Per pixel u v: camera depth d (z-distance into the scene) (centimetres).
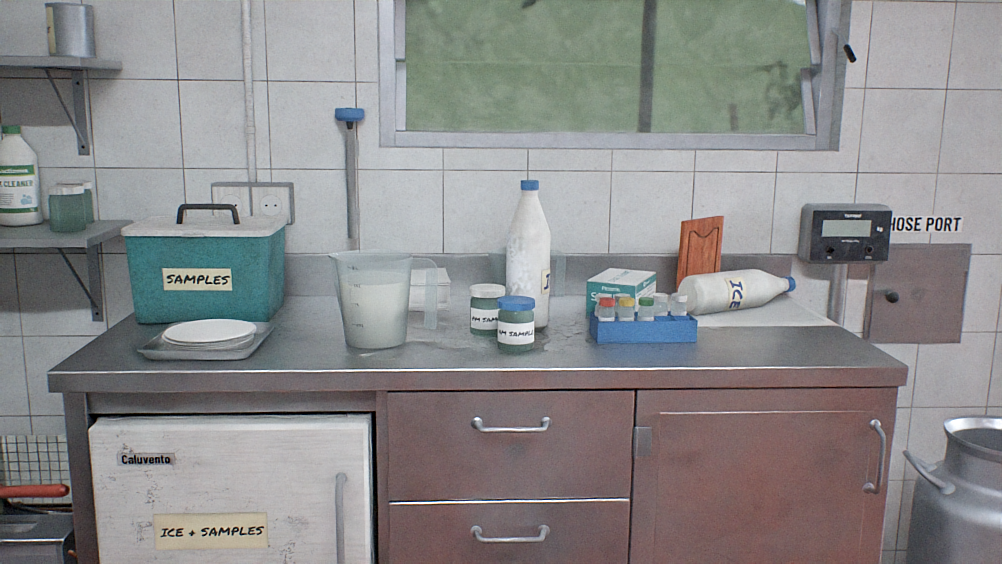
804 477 166.1
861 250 209.7
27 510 186.0
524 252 177.1
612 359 163.7
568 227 213.9
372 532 167.5
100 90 201.4
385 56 208.7
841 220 207.8
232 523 159.9
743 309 203.3
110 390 154.2
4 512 174.8
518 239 177.1
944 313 222.9
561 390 160.2
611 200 213.2
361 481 159.7
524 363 160.6
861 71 210.4
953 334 224.2
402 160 208.4
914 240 219.5
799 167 214.2
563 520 165.2
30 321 211.1
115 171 205.2
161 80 201.7
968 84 212.4
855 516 168.3
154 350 158.4
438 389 157.6
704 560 168.4
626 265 214.8
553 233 214.0
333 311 197.4
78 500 161.1
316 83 203.8
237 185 204.1
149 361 159.3
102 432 155.1
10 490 170.9
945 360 226.5
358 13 201.2
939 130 214.3
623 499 165.1
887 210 208.3
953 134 214.7
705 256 205.2
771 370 160.4
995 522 179.1
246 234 180.2
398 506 162.7
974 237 220.3
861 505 167.9
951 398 228.7
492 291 175.6
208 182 206.9
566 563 167.0
